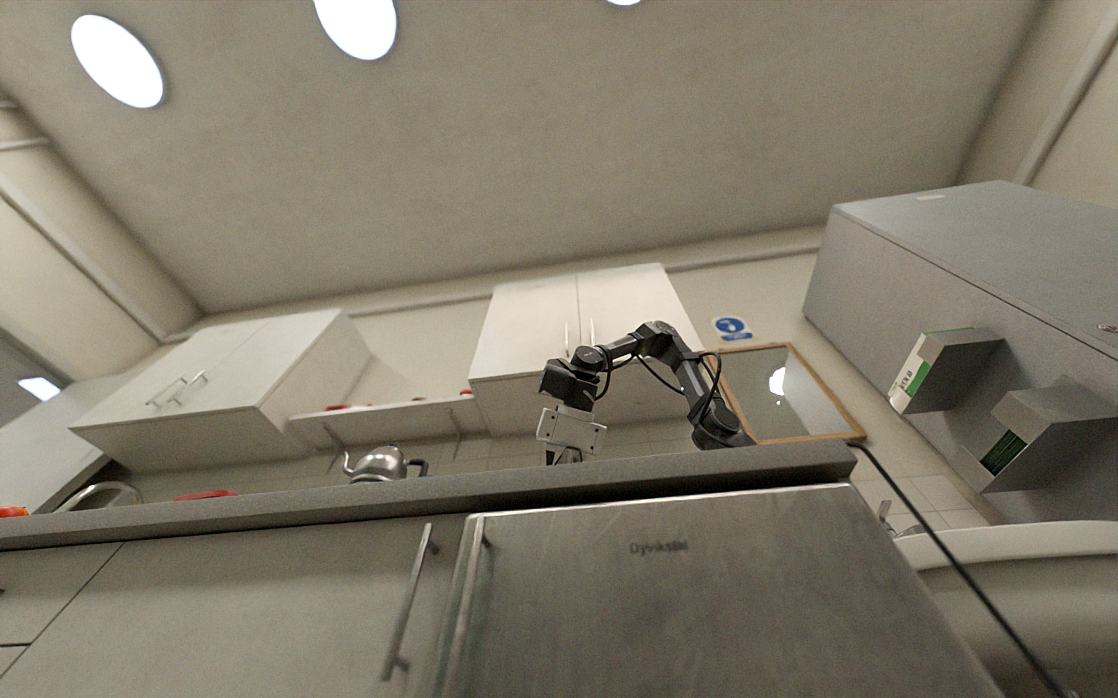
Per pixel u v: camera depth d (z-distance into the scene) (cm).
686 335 121.3
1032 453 74.2
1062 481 78.7
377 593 49.9
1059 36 173.1
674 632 38.4
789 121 208.2
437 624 45.8
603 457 125.9
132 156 218.1
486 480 56.8
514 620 41.5
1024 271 90.0
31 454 158.4
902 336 115.0
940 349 88.7
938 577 58.0
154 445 142.6
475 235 249.0
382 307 238.8
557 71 193.6
